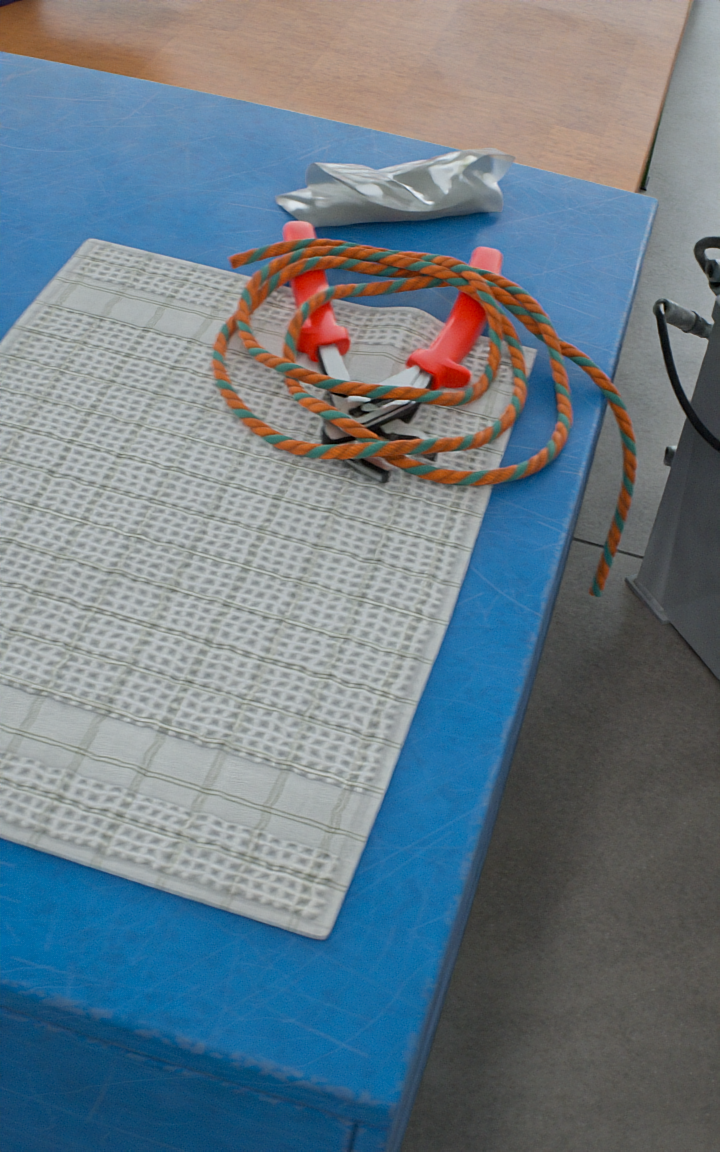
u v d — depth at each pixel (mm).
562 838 2002
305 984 644
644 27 1510
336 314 987
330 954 656
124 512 834
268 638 780
